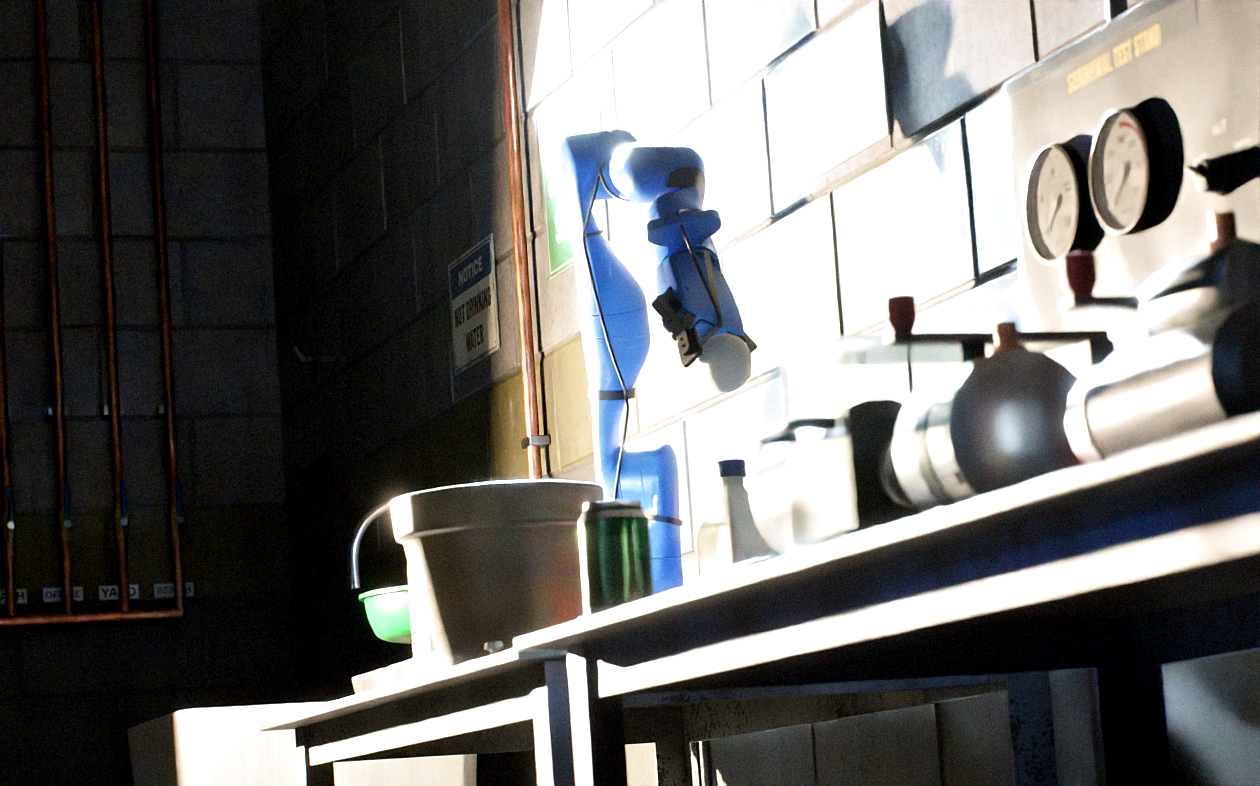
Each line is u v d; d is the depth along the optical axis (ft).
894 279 12.376
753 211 13.783
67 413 22.028
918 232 12.146
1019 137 10.077
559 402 16.498
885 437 9.008
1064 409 8.171
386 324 19.852
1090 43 9.611
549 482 11.663
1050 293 9.901
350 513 20.880
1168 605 9.963
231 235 22.827
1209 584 9.149
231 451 22.605
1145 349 7.296
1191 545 6.052
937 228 11.980
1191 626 10.003
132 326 22.486
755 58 13.718
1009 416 8.112
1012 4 11.314
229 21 23.036
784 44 13.394
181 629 22.301
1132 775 10.344
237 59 23.020
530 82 16.839
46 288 22.293
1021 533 6.752
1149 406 7.193
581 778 9.638
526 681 10.675
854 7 12.701
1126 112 9.277
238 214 22.863
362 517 17.514
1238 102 8.769
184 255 22.691
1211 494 5.974
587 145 13.536
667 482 13.672
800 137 13.202
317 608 20.665
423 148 18.907
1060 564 6.582
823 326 13.063
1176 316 7.249
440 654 11.857
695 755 14.457
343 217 20.843
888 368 12.447
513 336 17.263
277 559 22.615
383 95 19.773
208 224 22.774
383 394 19.970
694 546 14.646
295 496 22.435
